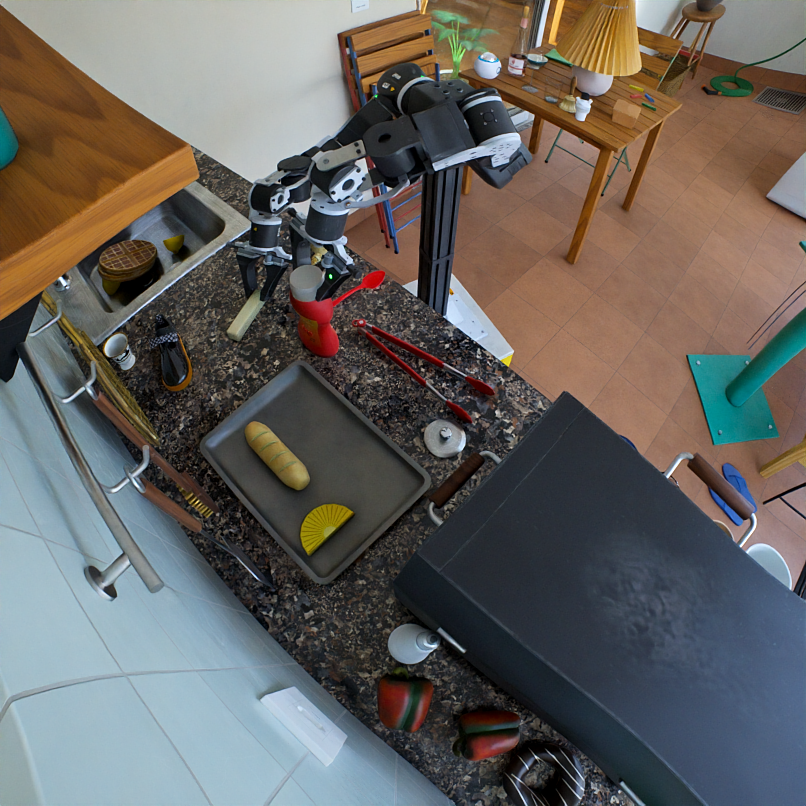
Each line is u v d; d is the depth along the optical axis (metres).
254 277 0.922
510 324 2.052
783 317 2.164
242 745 0.247
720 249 2.391
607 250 2.299
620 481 0.486
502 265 2.212
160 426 0.811
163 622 0.319
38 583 0.199
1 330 0.327
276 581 0.696
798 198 2.527
